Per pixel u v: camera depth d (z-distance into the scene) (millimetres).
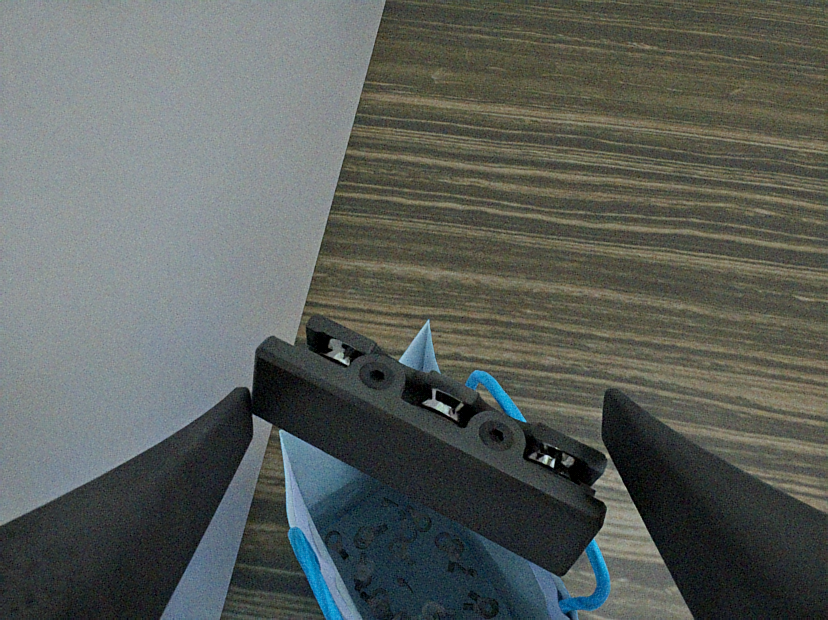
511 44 726
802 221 611
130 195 248
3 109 177
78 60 206
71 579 78
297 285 524
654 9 759
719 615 91
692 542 100
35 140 191
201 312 333
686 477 105
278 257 459
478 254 587
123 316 255
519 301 564
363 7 636
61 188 206
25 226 192
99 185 227
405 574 454
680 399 522
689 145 656
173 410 315
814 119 676
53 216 204
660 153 650
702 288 573
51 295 208
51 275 207
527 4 760
